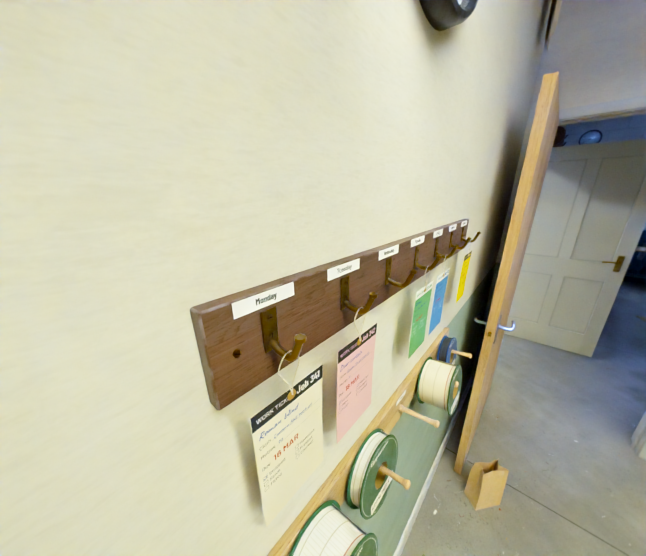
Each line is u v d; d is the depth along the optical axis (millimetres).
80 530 175
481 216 1056
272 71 213
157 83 157
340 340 390
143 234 168
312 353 341
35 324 138
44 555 163
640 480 1488
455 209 731
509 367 2455
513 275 1311
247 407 271
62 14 124
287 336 270
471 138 706
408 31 357
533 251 2647
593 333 2509
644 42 1212
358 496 465
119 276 162
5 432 138
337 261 327
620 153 2099
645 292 4180
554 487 1459
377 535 827
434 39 420
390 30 325
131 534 203
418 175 485
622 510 1350
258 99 209
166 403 203
